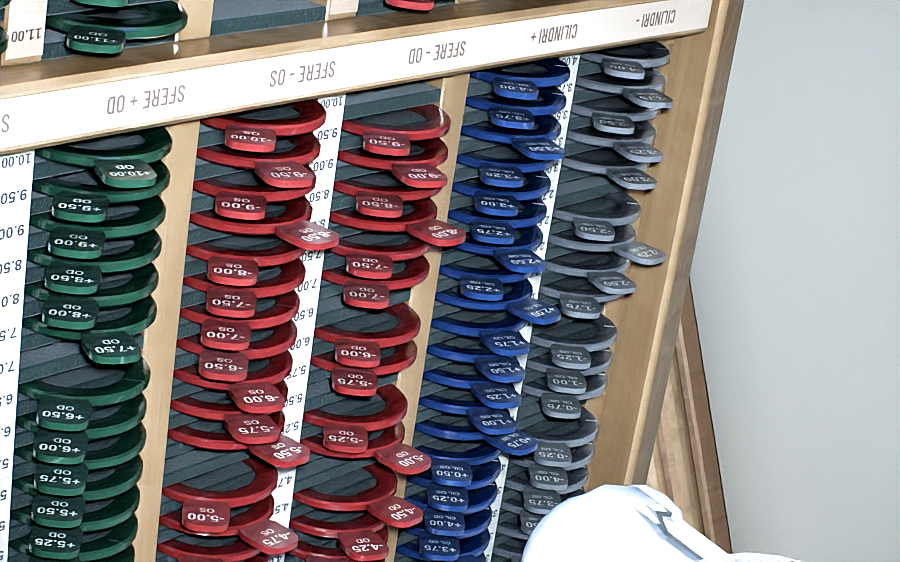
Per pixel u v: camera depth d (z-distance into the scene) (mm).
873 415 819
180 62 457
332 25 506
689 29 622
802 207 823
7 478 476
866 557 834
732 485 873
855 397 823
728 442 870
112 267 458
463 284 576
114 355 454
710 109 641
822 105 807
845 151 804
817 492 844
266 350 512
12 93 420
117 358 453
